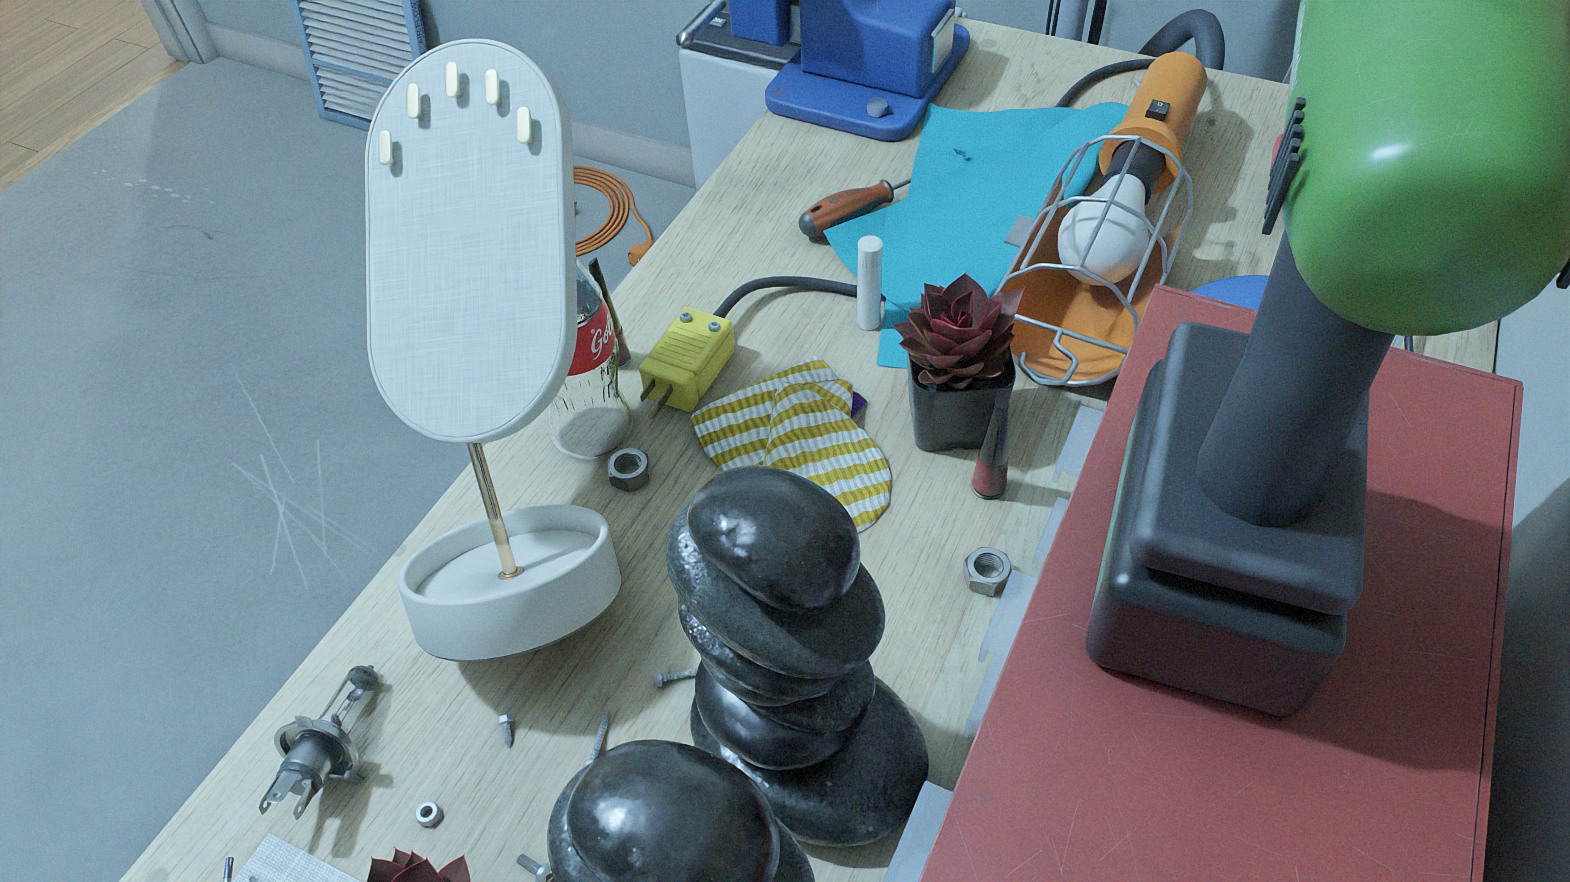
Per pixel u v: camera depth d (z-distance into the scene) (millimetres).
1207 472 342
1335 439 313
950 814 360
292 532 1761
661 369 676
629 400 700
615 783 334
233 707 1565
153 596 1692
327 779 524
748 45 1581
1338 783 362
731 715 487
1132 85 903
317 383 1972
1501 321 718
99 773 1509
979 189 810
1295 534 333
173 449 1884
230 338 2057
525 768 544
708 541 396
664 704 563
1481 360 694
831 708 466
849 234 781
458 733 558
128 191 2364
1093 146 823
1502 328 709
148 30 2801
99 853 1437
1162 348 491
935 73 895
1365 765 365
